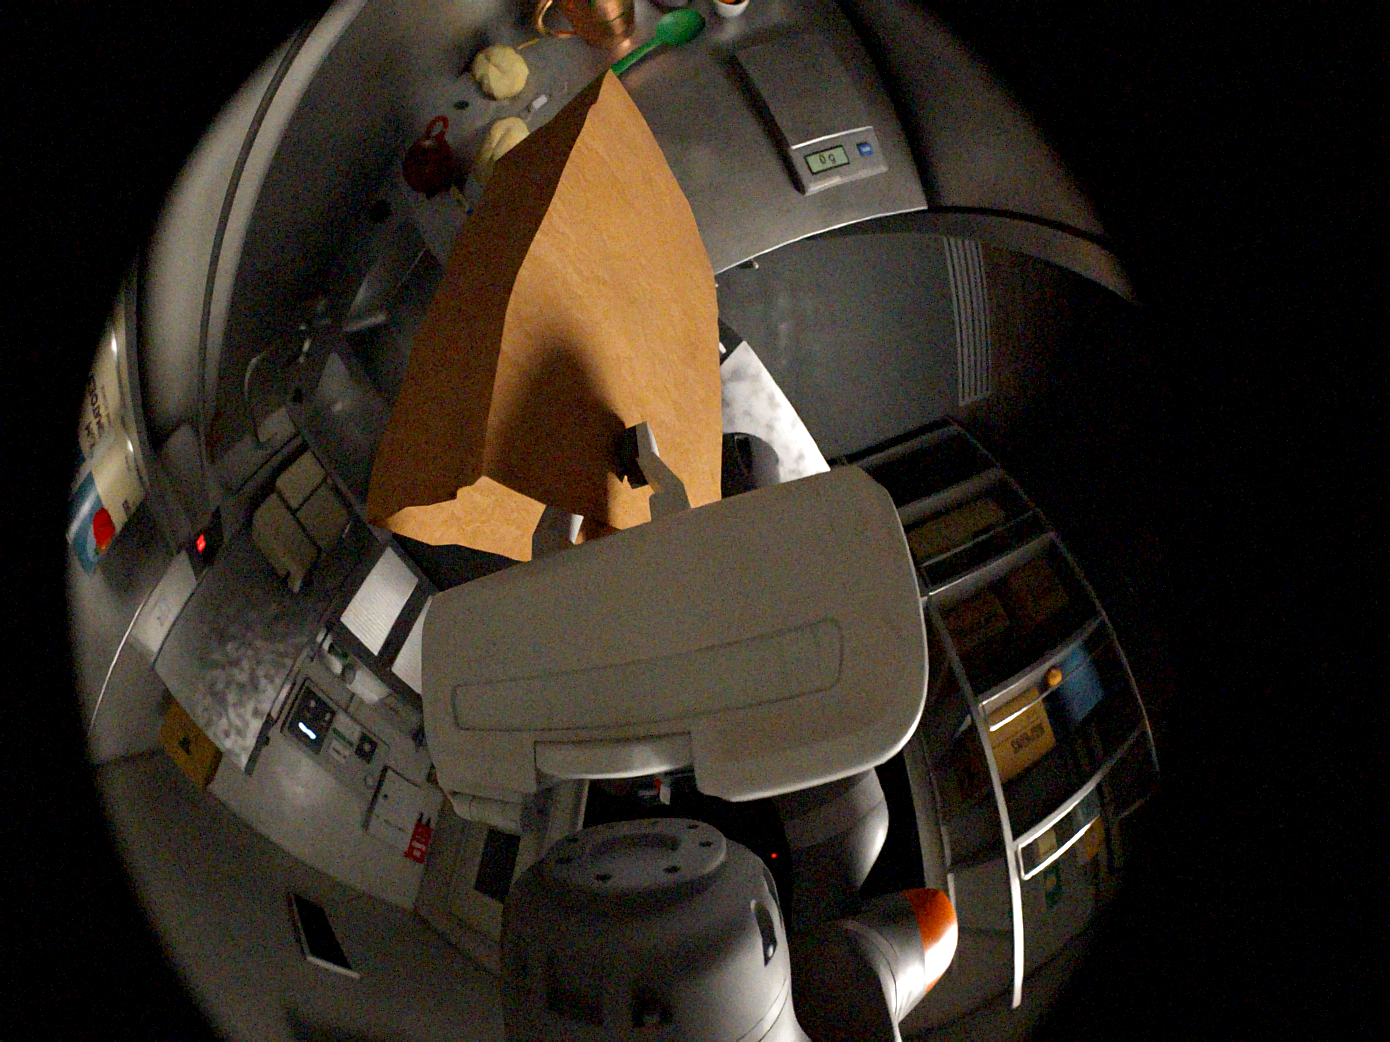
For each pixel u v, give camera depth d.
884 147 0.201
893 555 0.069
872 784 0.271
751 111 0.243
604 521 0.137
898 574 0.067
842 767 0.058
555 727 0.100
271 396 0.519
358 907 1.080
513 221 0.165
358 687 1.899
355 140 0.176
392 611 2.006
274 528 0.707
